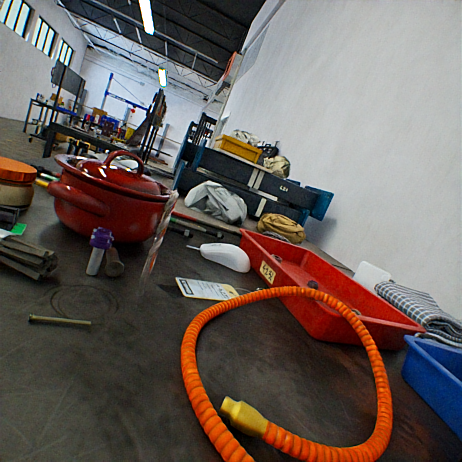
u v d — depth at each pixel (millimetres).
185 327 291
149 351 237
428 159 927
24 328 208
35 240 341
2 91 8062
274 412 224
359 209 1167
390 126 1147
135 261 395
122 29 9455
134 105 10352
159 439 168
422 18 1157
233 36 7011
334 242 1251
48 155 3090
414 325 447
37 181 536
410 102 1082
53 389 172
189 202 929
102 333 235
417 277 834
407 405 306
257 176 1189
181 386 214
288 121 2262
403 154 1036
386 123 1175
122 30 9545
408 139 1035
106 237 302
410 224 915
